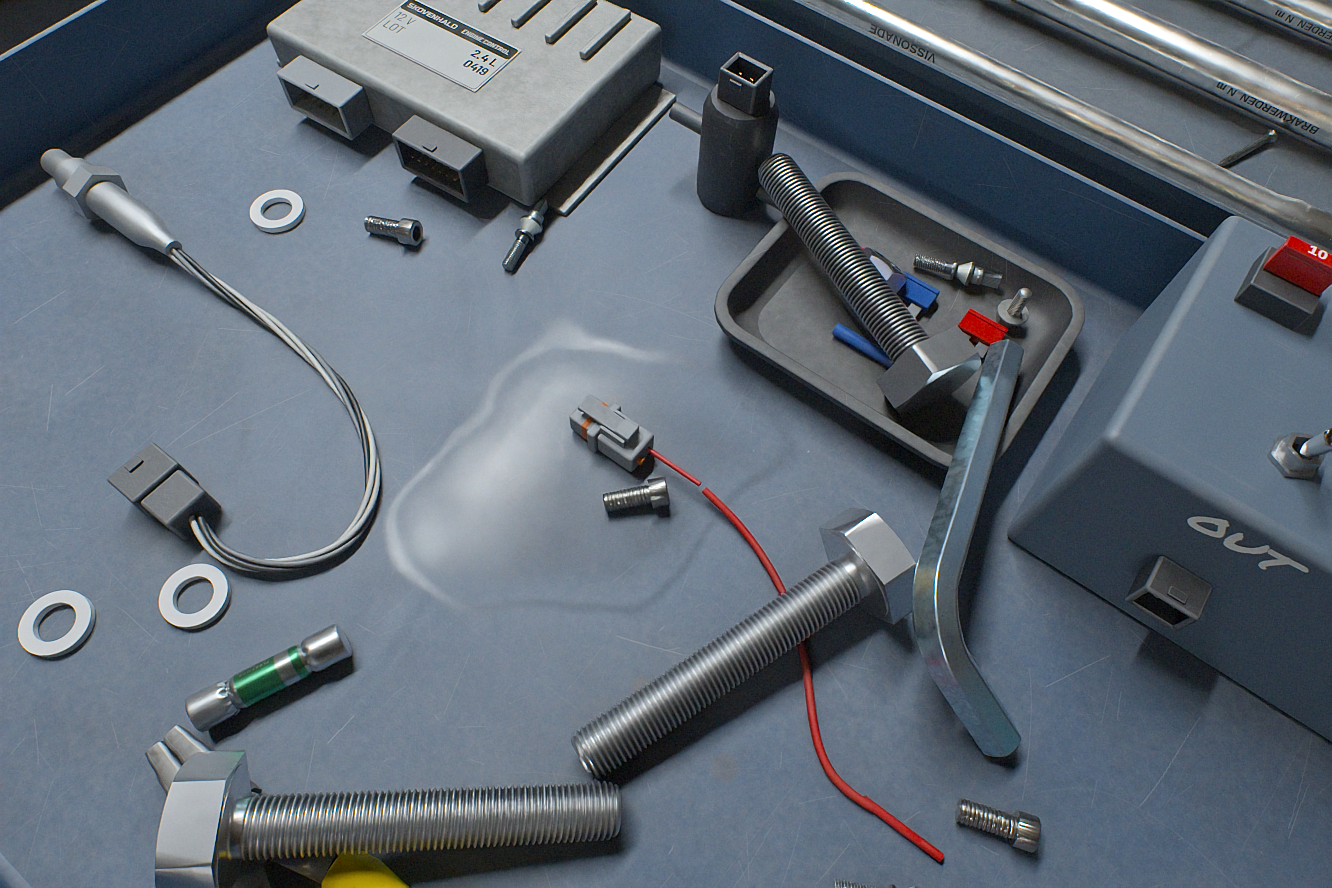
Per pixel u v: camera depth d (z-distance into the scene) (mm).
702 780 291
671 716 283
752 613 319
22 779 283
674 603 320
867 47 408
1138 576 294
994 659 315
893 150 413
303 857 266
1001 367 347
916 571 282
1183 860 285
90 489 333
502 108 393
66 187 378
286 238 395
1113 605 326
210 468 339
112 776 285
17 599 311
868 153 424
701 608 320
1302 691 293
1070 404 369
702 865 279
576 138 408
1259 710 310
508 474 343
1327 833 291
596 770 278
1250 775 299
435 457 345
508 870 276
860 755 297
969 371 343
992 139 376
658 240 403
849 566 301
